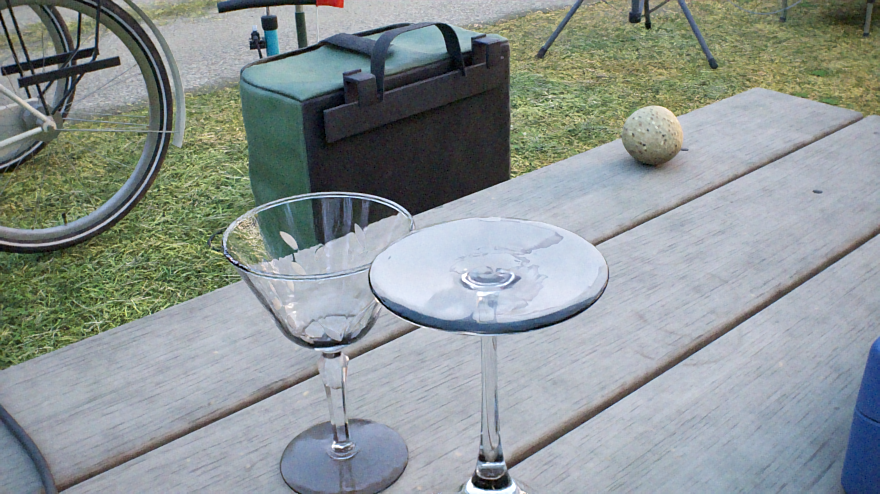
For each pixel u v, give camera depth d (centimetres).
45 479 47.2
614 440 49.3
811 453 47.4
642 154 83.0
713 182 80.9
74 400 54.7
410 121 97.6
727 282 64.4
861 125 92.6
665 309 61.5
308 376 57.0
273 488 47.0
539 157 288.3
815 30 421.3
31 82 211.0
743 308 61.3
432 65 97.4
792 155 85.8
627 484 46.1
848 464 43.4
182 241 243.7
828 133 92.1
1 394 55.4
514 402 52.9
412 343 59.1
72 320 207.1
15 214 263.0
